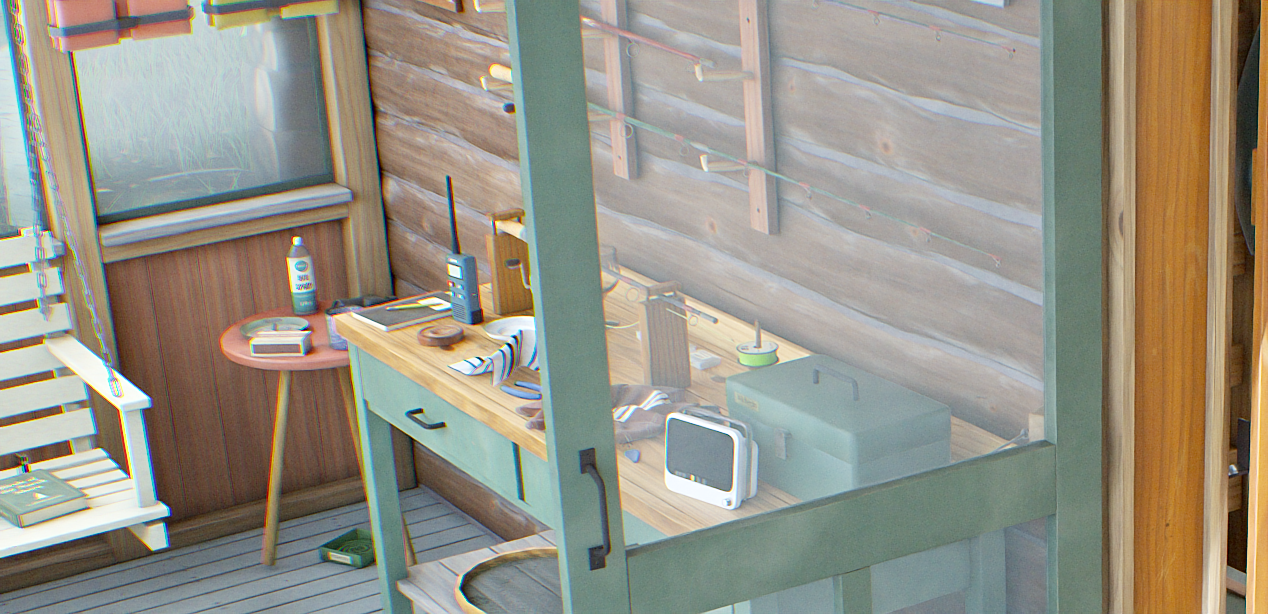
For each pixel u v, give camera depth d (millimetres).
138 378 5515
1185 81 3475
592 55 4646
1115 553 3694
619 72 4515
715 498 3752
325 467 5897
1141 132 3454
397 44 5388
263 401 5735
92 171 8606
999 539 3875
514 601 4781
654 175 4576
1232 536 5174
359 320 4650
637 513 3799
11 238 4875
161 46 11097
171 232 5350
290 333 5240
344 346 5235
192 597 5391
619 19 4471
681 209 4516
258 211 5465
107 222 5344
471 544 5666
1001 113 3648
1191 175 3543
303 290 5454
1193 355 3667
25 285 4901
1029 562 3902
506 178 5115
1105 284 3526
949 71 3712
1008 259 3722
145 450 4679
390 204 5660
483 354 4450
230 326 5620
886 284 4018
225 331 5616
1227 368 3749
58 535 4587
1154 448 3679
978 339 3850
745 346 3966
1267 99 3550
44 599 5379
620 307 4718
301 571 5521
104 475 4909
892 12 3805
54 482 4779
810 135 4095
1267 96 3548
